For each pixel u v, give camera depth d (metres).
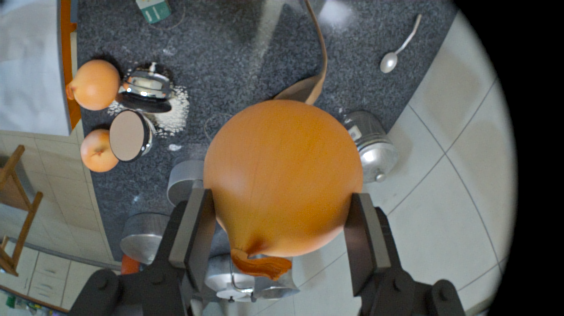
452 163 0.284
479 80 0.216
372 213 0.084
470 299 0.199
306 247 0.104
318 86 0.333
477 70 0.216
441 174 0.307
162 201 0.613
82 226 2.378
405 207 0.382
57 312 2.429
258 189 0.094
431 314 0.052
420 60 0.320
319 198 0.091
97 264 3.038
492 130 0.203
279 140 0.093
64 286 2.657
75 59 1.098
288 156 0.091
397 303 0.056
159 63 0.354
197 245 0.088
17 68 0.294
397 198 0.406
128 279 0.077
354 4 0.271
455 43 0.251
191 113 0.428
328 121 0.100
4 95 0.326
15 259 1.482
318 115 0.100
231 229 0.105
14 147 1.525
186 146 0.484
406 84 0.362
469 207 0.242
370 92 0.385
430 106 0.333
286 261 0.091
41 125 0.392
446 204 0.289
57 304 2.460
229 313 1.360
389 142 0.364
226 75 0.375
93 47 0.320
